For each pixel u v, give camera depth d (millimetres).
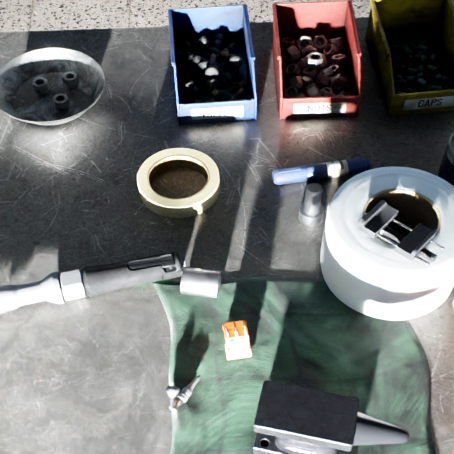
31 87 1134
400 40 1169
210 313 921
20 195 1033
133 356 893
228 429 839
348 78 1143
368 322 911
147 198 995
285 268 958
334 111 1092
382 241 851
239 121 1103
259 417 757
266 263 963
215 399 859
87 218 1009
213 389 866
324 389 864
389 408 849
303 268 957
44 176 1051
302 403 764
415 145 1070
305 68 1133
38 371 884
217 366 882
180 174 1049
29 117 1099
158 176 1047
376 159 1057
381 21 1167
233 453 824
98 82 1117
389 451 822
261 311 922
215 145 1078
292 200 1019
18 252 980
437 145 1069
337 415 757
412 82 1123
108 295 940
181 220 1004
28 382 877
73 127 1102
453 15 1114
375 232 833
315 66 1117
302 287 940
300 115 1098
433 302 897
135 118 1110
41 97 1122
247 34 1098
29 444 836
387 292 861
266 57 1178
